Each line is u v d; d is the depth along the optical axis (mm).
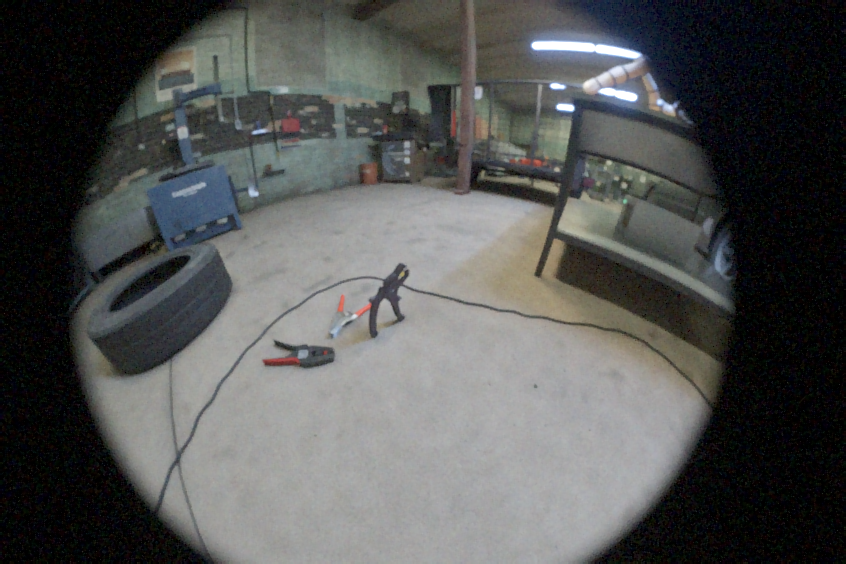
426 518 211
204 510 156
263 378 419
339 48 1968
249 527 162
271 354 481
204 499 173
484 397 387
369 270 834
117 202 979
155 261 598
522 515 191
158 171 1258
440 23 2051
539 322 560
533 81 1321
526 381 406
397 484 259
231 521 160
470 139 1988
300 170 2628
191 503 155
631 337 459
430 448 310
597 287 703
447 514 213
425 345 514
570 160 502
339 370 453
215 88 1094
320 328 566
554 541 138
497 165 2106
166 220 1005
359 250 1001
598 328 513
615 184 5414
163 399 311
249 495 209
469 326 564
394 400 393
